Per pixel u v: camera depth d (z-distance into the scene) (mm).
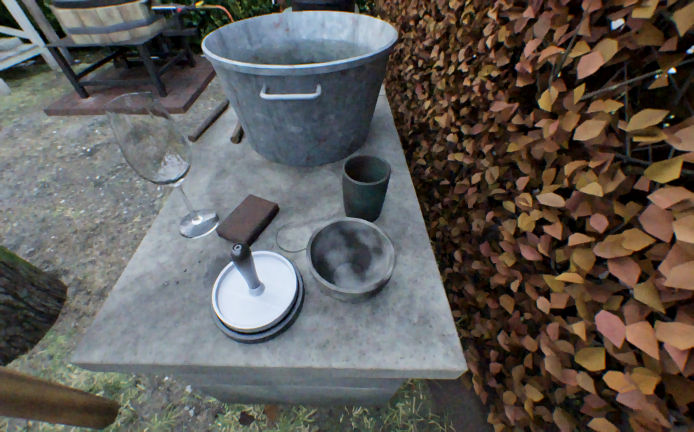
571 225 745
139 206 1277
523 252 486
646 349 277
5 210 1286
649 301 279
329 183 560
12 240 1157
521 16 535
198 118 1855
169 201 538
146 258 445
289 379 509
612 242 315
